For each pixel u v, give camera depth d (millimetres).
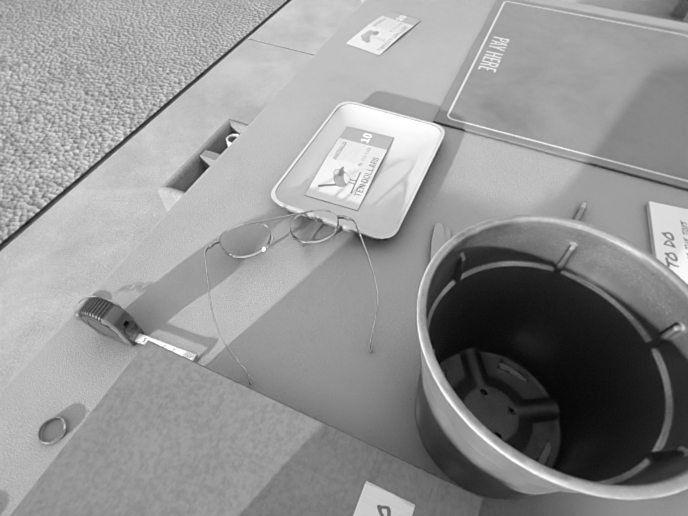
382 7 793
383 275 439
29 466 332
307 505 243
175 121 1784
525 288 318
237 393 281
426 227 477
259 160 542
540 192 511
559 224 274
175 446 261
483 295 325
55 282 1310
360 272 441
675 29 749
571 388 338
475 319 350
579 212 483
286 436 265
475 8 792
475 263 295
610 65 671
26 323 1227
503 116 592
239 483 250
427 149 540
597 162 537
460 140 567
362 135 562
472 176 527
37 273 1330
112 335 381
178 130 1749
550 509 317
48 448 339
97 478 251
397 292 427
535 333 347
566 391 344
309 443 263
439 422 267
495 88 632
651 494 181
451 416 228
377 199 496
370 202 493
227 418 271
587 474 266
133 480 250
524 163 541
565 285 302
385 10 786
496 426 344
